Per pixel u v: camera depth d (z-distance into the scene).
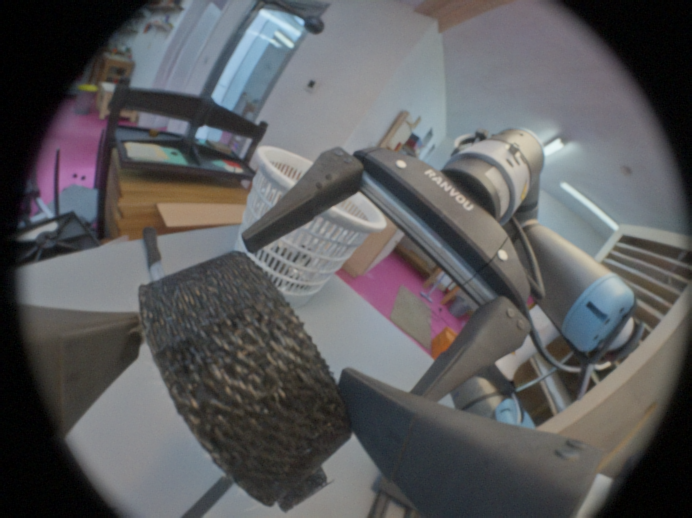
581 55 0.585
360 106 1.281
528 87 1.165
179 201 0.995
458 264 0.117
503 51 0.963
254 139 1.314
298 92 1.387
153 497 0.138
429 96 1.780
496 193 0.122
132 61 1.954
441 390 0.083
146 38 1.860
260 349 0.051
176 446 0.202
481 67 1.266
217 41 1.480
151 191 0.829
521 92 1.276
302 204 0.111
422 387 0.089
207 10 1.655
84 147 1.276
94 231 0.949
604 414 0.810
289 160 0.506
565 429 0.926
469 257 0.116
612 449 0.799
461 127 2.734
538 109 1.339
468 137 0.195
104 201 0.797
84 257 0.267
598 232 2.876
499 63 1.105
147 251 0.359
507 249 0.114
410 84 1.385
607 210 1.983
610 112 0.778
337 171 0.120
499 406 0.286
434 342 2.400
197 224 0.981
